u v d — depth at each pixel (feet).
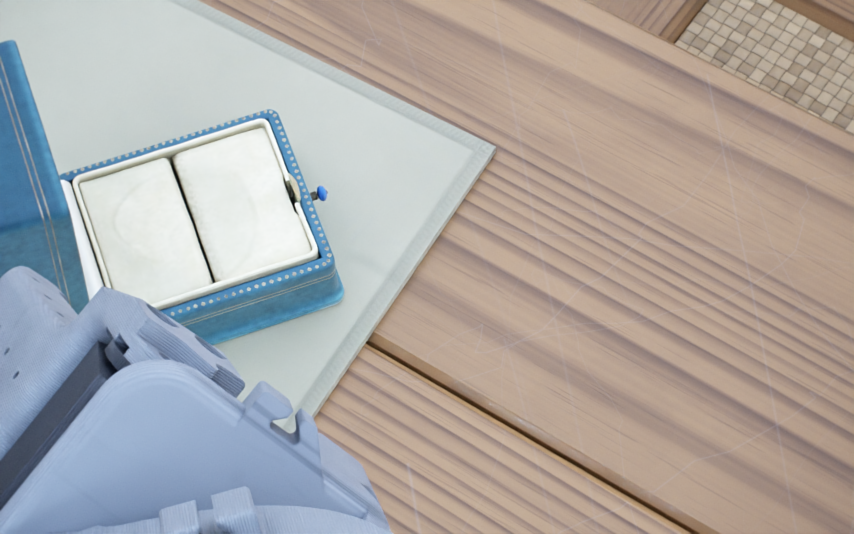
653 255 1.796
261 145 1.771
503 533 1.676
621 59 1.896
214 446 0.948
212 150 1.769
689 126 1.859
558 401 1.731
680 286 1.781
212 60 1.897
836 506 1.679
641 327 1.763
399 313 1.776
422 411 1.730
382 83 1.891
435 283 1.789
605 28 1.914
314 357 1.747
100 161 1.847
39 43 1.912
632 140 1.854
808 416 1.718
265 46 1.903
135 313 0.988
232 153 1.767
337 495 0.963
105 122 1.867
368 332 1.757
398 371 1.749
